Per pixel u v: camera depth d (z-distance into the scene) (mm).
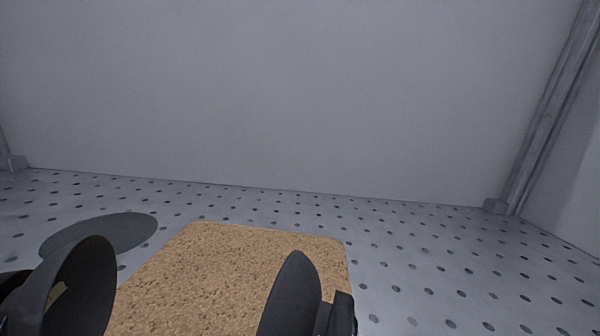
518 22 495
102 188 529
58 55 514
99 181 564
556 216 527
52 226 380
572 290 356
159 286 283
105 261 85
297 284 62
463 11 488
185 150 589
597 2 458
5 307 59
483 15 491
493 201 611
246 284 299
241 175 612
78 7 484
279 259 352
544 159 558
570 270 406
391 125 569
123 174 610
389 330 261
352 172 610
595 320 305
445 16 491
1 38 502
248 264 335
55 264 58
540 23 496
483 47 511
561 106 525
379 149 589
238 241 384
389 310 287
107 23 493
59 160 596
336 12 488
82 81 532
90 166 602
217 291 284
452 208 623
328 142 583
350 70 526
